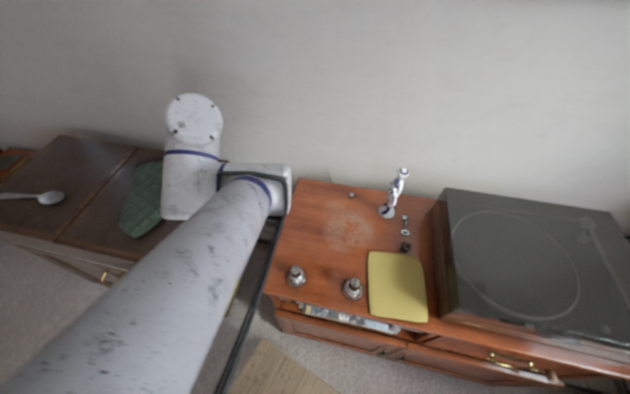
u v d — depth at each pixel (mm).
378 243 769
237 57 677
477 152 739
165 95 838
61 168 909
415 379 1104
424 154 787
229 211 291
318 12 553
